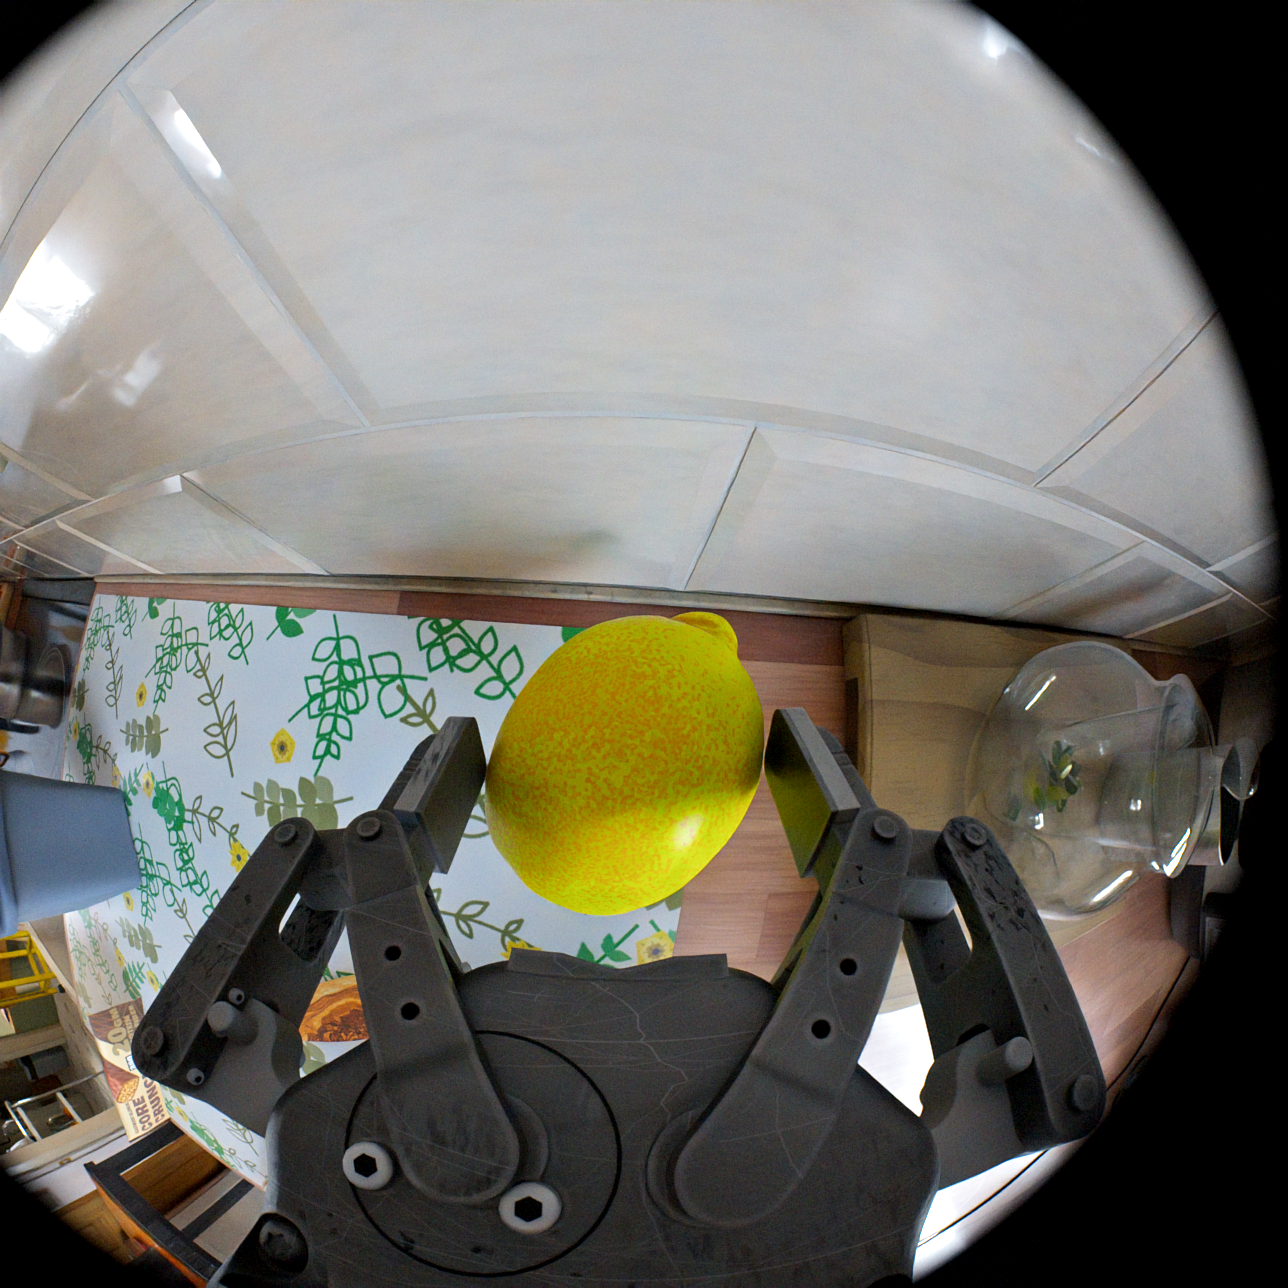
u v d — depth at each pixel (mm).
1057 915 76
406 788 83
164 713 237
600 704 88
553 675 101
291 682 221
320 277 54
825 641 176
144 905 197
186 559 221
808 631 179
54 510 147
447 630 211
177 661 247
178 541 190
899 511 94
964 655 138
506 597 212
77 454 98
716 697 86
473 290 59
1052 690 116
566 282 56
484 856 177
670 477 107
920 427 63
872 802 61
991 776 118
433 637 212
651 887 83
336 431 103
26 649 354
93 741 250
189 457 110
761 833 158
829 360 58
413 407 91
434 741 98
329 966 170
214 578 253
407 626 216
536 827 88
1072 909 72
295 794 201
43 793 148
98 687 266
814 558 134
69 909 162
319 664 220
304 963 56
